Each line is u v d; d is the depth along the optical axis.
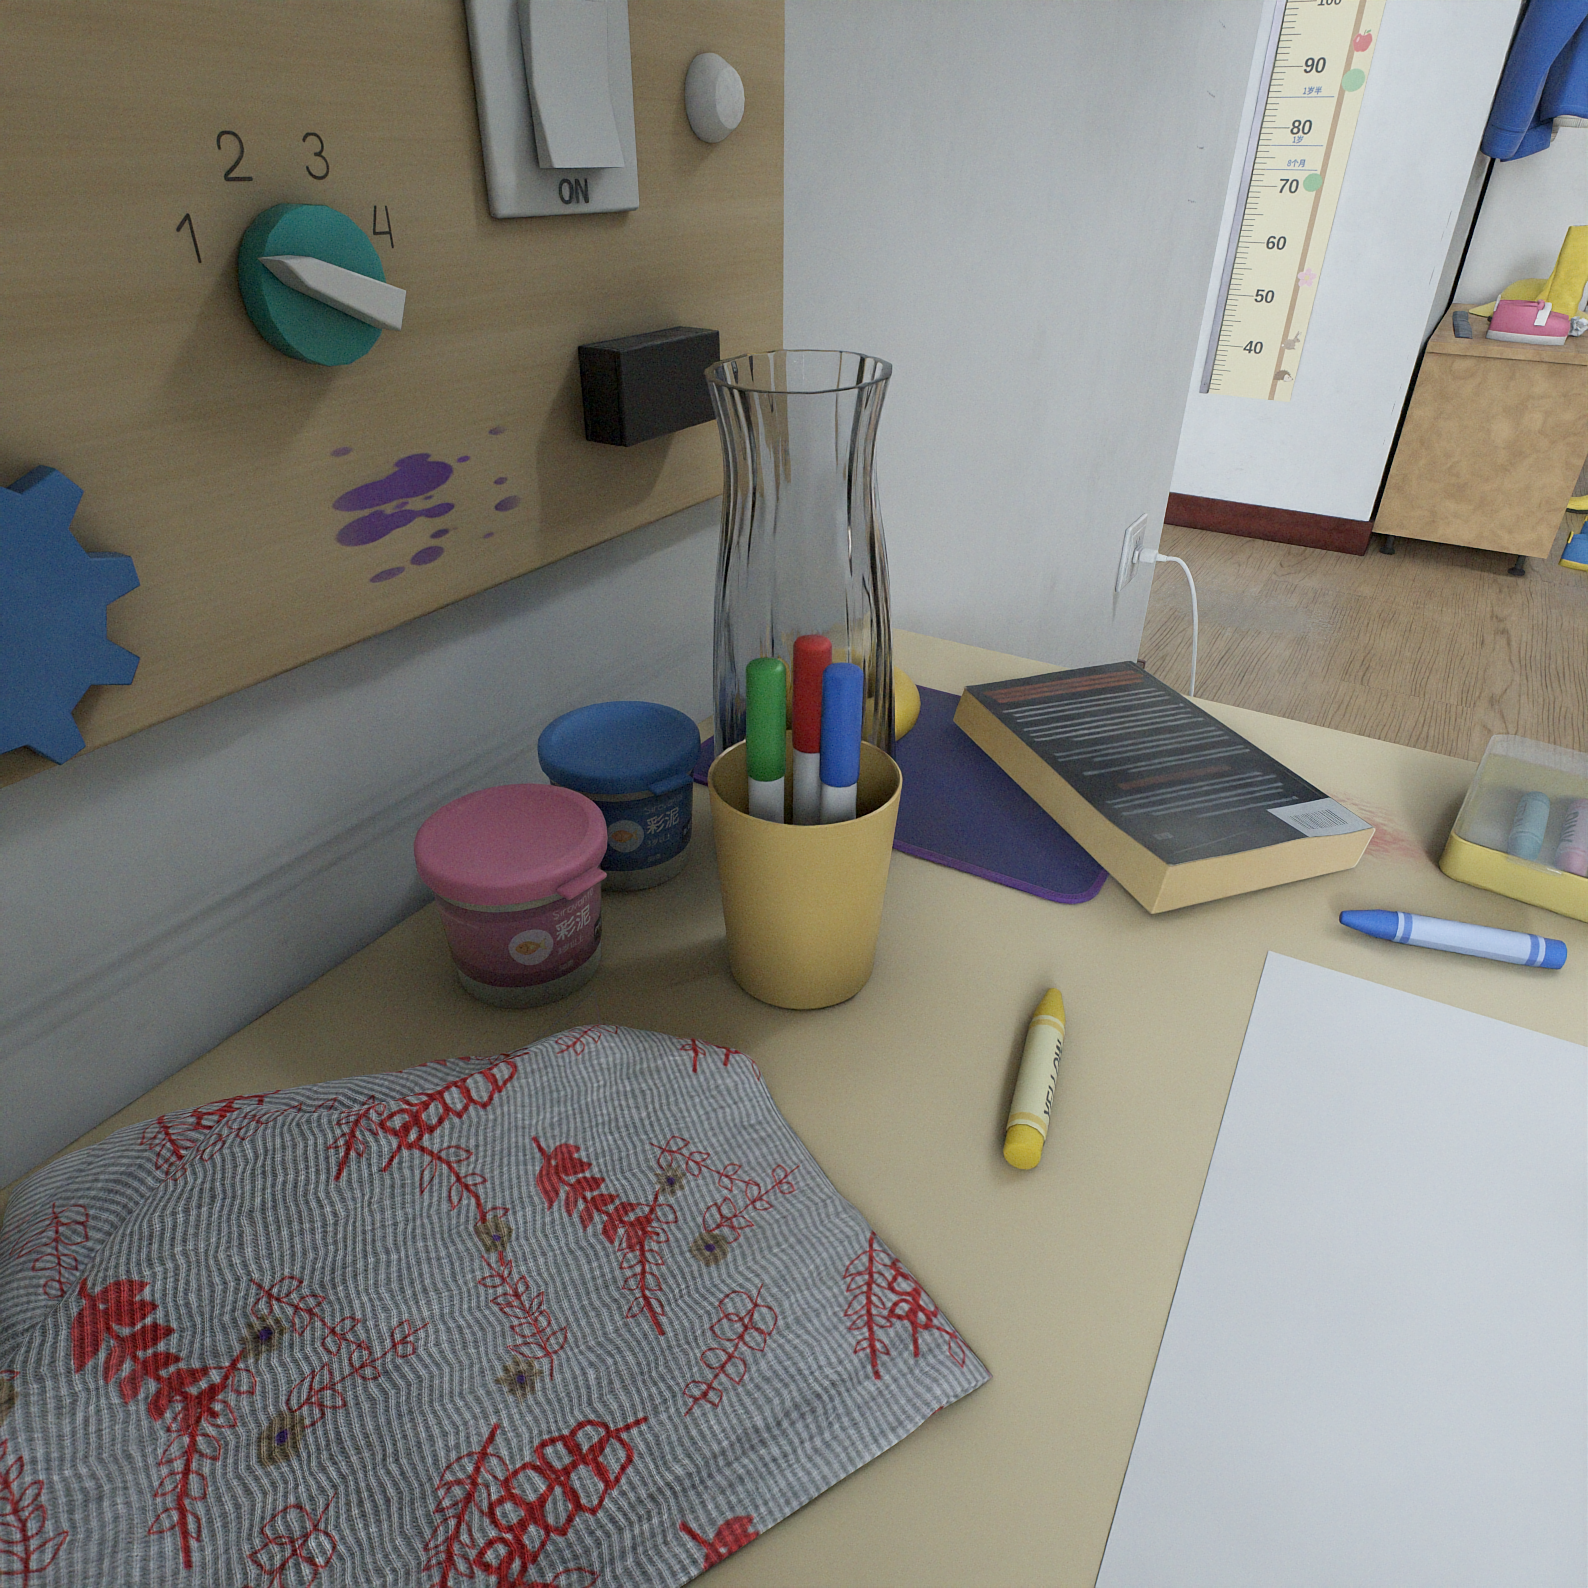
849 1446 0.258
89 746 0.306
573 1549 0.238
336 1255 0.272
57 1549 0.220
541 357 0.412
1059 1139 0.343
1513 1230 0.315
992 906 0.448
